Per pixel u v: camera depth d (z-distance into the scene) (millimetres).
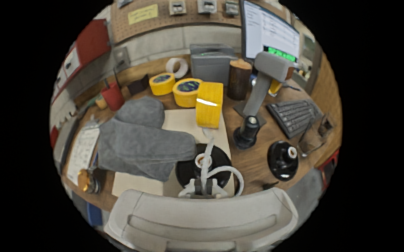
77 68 167
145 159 178
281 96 360
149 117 247
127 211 65
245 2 155
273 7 188
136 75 511
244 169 196
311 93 814
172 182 185
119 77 485
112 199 146
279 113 264
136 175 179
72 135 266
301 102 300
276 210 56
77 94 440
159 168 175
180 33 405
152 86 369
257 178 177
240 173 191
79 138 264
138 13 241
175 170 198
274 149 203
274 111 276
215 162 197
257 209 68
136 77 520
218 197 103
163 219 67
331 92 374
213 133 256
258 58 156
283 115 259
